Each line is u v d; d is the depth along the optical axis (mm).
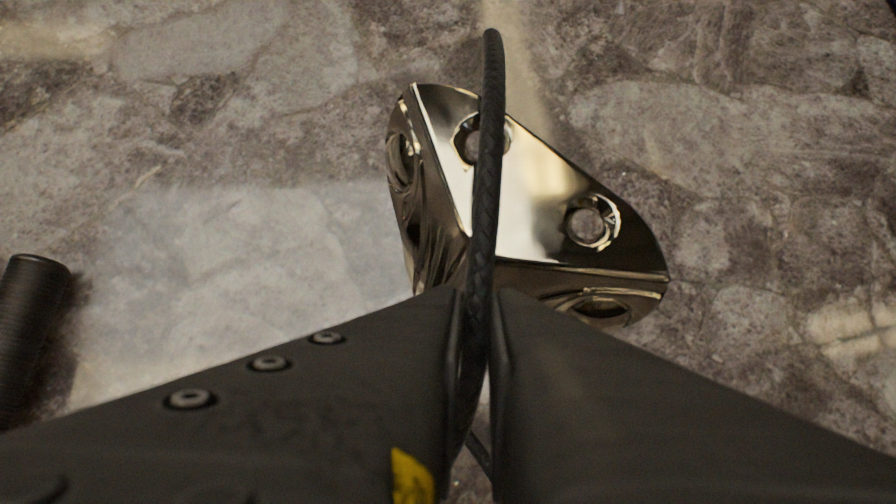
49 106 243
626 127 249
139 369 222
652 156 246
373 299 230
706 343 231
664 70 255
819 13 263
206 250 232
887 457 54
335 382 65
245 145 242
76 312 226
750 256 239
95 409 56
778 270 238
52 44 249
